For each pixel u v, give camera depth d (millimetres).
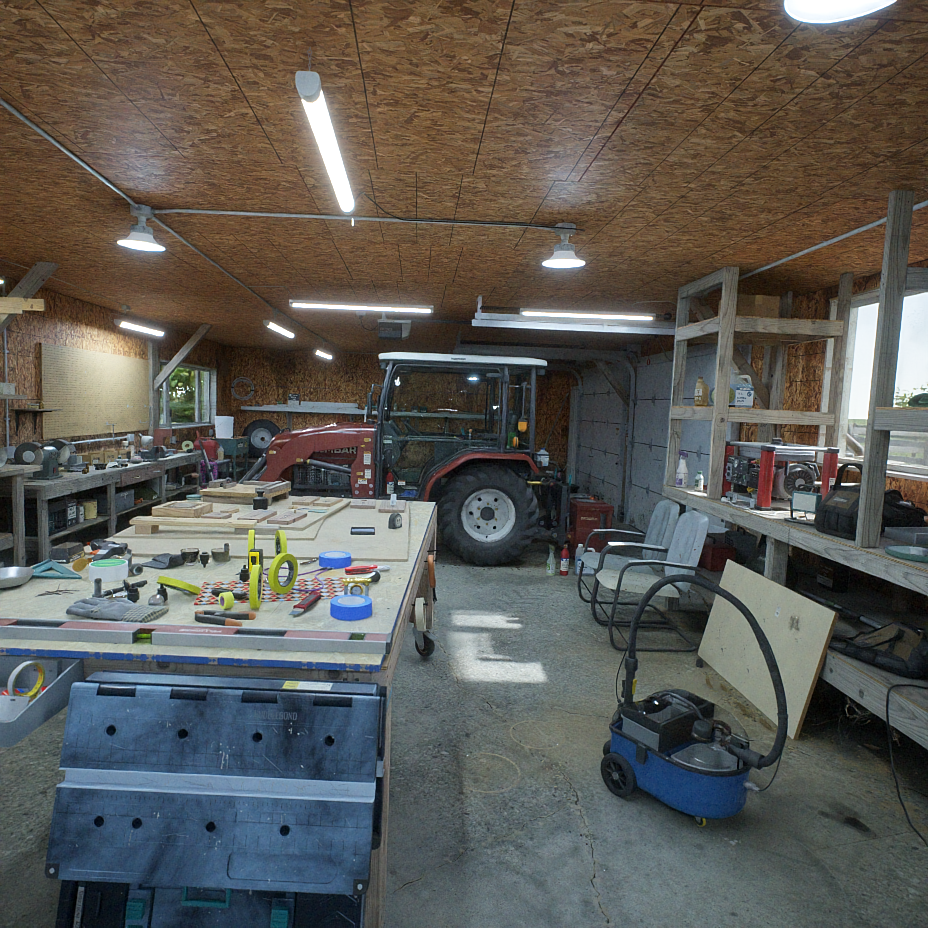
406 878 2079
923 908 2034
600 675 3740
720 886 2096
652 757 2441
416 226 3524
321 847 1297
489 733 3025
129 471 6751
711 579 4261
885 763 2893
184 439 9994
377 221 3456
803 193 2783
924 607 3743
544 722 3152
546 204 3063
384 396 6096
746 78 1858
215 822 1307
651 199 2934
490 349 8885
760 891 2081
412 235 3714
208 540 2597
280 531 2292
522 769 2733
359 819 1306
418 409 12618
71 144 2545
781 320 4216
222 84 2011
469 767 2733
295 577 1994
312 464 6272
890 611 3691
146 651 1478
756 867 2191
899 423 2628
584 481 11202
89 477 5932
